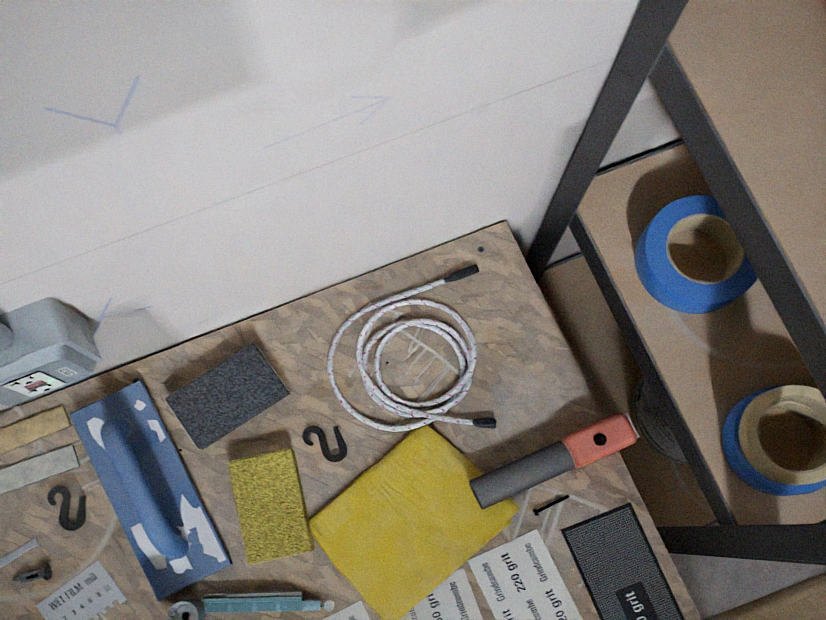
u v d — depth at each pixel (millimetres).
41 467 1068
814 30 714
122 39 514
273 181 769
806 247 675
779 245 674
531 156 963
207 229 813
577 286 1475
